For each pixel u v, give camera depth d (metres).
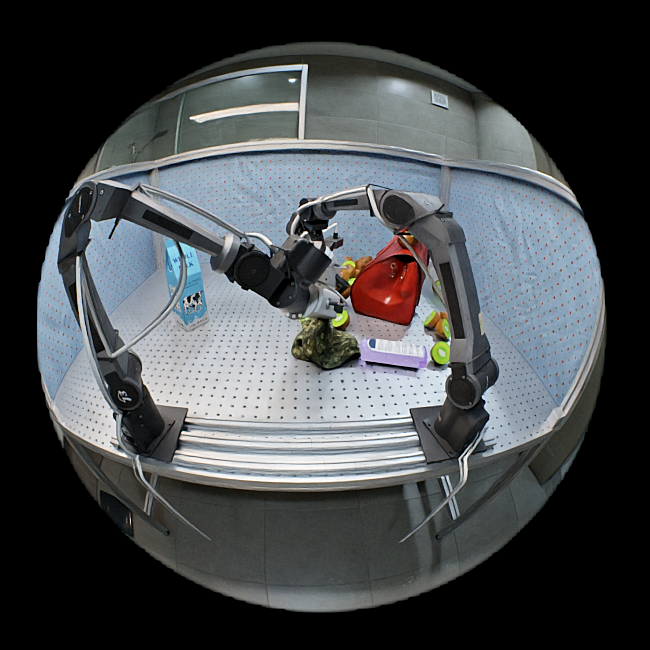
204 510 1.051
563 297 0.491
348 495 1.202
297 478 0.402
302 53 1.202
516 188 0.617
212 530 0.959
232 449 0.434
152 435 0.394
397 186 1.106
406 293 0.773
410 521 1.047
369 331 0.781
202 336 0.732
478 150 1.745
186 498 1.088
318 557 0.897
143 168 0.830
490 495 0.654
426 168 1.056
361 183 1.098
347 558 0.891
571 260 0.435
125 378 0.322
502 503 1.008
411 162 1.043
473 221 0.926
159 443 0.397
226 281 1.058
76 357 0.593
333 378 0.614
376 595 0.655
